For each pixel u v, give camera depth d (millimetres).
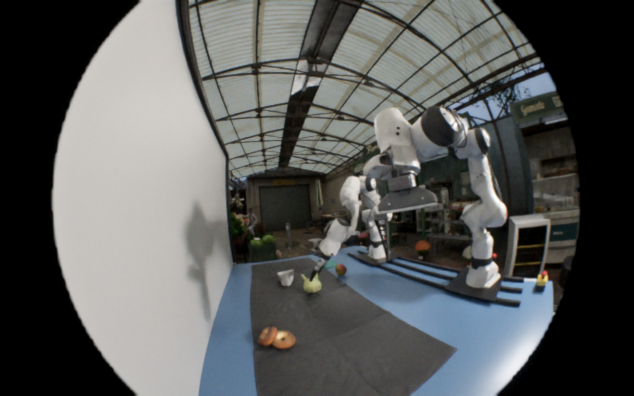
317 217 10157
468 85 1424
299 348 403
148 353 77
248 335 454
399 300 617
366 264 1176
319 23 1278
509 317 158
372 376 246
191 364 188
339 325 522
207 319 444
